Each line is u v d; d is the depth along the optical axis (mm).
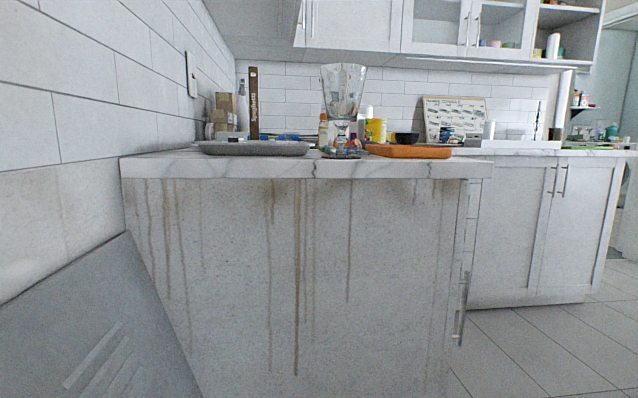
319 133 905
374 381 640
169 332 529
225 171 517
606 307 1863
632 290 2085
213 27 1226
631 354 1453
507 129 2183
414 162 560
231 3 1076
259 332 582
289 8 1108
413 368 647
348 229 568
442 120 2004
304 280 575
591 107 4941
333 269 579
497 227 1649
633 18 2762
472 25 1685
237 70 1864
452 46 1692
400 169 559
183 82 827
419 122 2084
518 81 2127
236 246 544
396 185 564
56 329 317
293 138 1295
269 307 575
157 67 648
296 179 537
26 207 311
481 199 1594
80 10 395
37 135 322
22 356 275
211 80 1181
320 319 595
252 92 1059
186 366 551
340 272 582
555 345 1507
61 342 318
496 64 1823
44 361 294
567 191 1668
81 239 397
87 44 409
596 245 1763
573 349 1480
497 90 2118
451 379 1280
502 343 1514
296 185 539
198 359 575
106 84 454
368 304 603
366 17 1610
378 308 608
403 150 610
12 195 294
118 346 396
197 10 980
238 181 523
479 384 1257
